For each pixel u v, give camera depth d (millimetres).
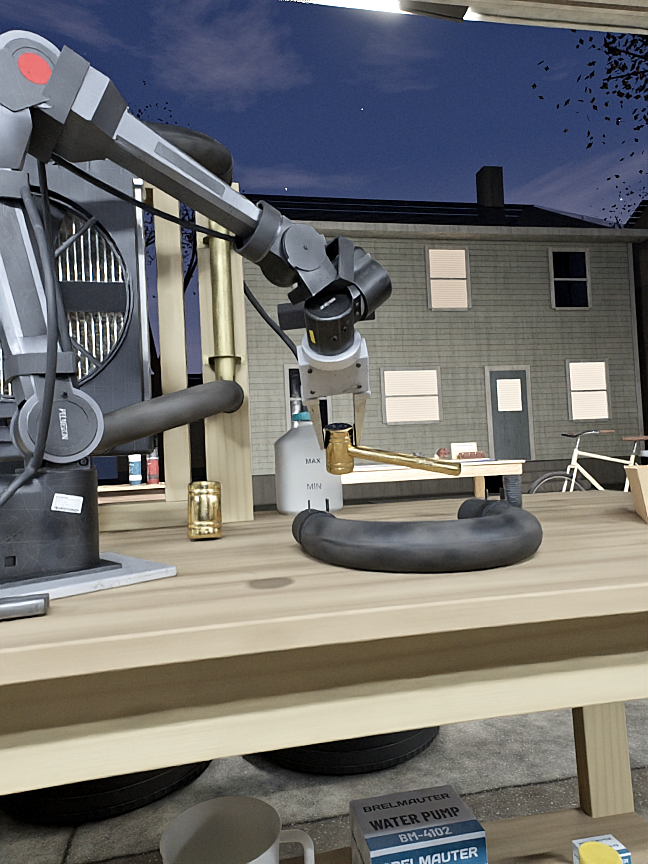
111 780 1522
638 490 696
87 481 496
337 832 1425
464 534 449
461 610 373
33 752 383
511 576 437
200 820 872
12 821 1554
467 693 443
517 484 647
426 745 1768
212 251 903
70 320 840
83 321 845
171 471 903
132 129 540
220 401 709
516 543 462
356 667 427
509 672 450
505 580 424
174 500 902
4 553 455
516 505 645
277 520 912
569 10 1720
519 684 451
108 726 392
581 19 2030
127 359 806
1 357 820
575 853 948
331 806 1528
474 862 838
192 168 569
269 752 1744
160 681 400
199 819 871
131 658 333
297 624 352
